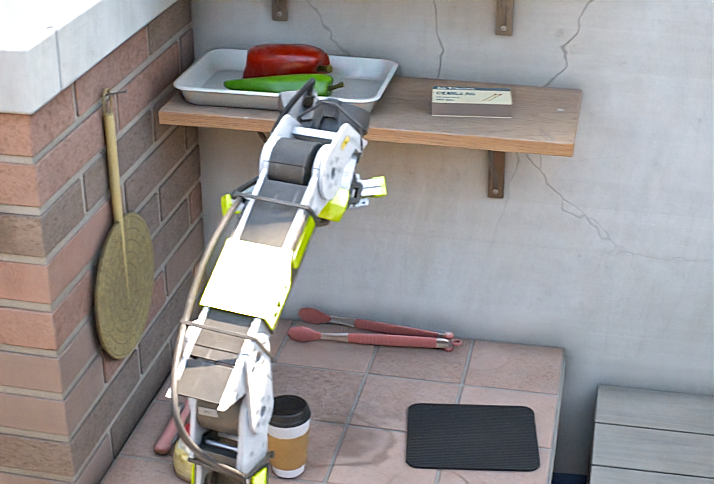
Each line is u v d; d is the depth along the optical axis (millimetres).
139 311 1750
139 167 1742
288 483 1686
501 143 1649
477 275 1991
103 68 1580
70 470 1598
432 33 1835
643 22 1763
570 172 1884
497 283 1990
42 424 1576
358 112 1309
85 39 1491
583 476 2115
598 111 1834
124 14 1604
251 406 1154
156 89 1776
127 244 1684
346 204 1289
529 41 1810
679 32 1758
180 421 1095
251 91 1716
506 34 1805
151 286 1790
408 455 1739
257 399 1164
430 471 1712
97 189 1600
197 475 1211
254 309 1155
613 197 1887
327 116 1301
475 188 1927
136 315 1740
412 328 2016
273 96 1705
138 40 1689
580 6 1772
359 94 1792
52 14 1428
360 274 2034
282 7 1857
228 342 1147
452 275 2000
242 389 1138
